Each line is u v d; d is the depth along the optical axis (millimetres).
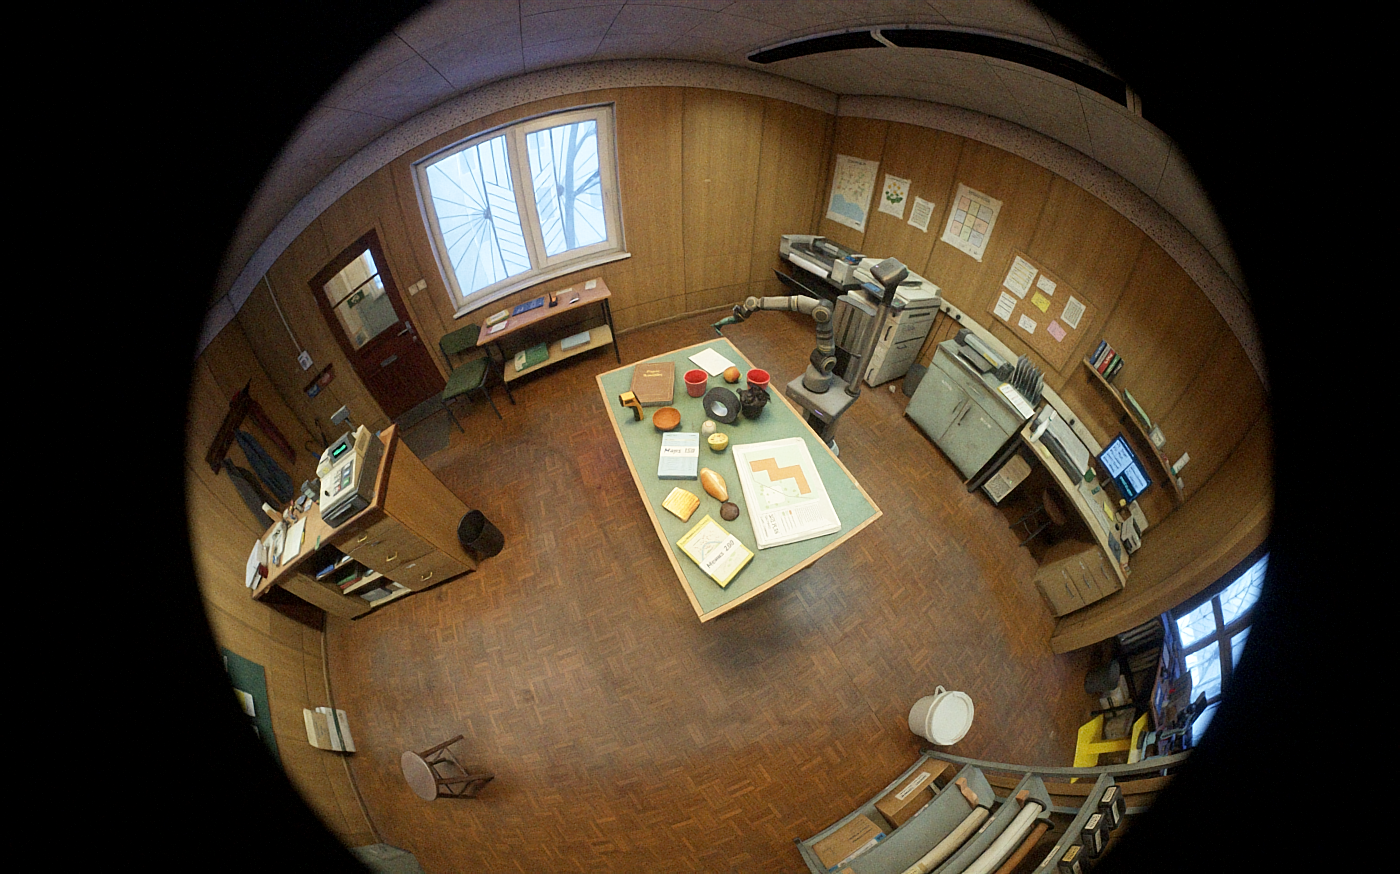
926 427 2317
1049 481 1741
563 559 1674
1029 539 1675
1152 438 710
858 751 1078
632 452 1234
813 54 837
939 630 1470
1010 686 1148
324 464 607
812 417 1921
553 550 1700
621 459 2136
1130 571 762
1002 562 1714
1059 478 1278
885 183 2020
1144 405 784
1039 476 1877
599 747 1053
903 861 372
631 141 1591
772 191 2498
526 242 1927
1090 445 1314
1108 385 975
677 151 1826
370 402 1703
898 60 599
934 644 1420
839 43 558
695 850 703
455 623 1302
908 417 2539
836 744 1116
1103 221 548
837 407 1437
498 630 1347
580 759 989
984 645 1366
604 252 2409
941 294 2202
